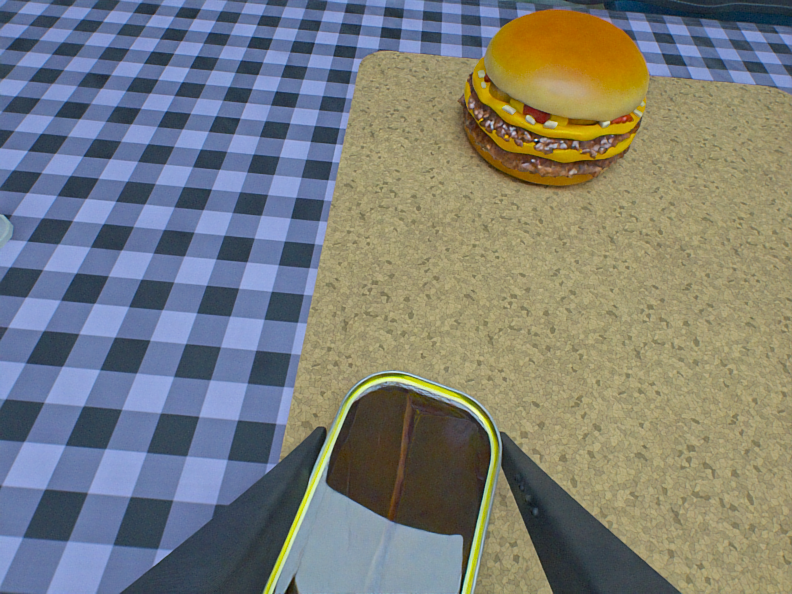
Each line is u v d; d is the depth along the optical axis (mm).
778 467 192
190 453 185
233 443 188
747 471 190
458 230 253
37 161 268
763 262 253
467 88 278
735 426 201
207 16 364
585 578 88
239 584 91
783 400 208
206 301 223
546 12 258
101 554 165
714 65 366
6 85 304
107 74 317
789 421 203
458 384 204
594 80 230
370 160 280
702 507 182
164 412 193
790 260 254
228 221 252
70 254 234
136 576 162
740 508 182
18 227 241
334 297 225
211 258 237
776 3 410
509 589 163
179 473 181
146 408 194
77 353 205
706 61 368
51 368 201
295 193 266
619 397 205
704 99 334
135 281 227
